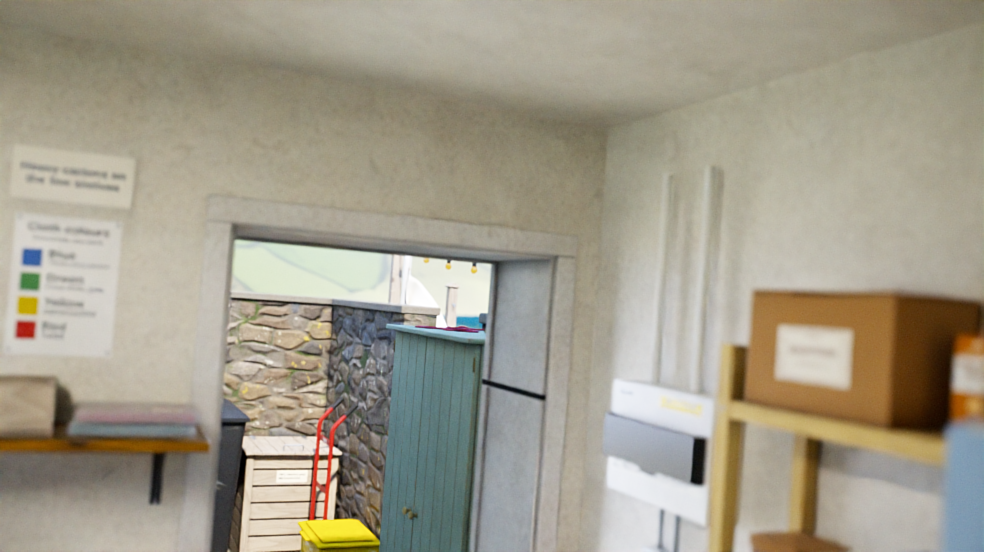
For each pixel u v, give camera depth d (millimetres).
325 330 6452
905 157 1512
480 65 1889
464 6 1519
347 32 1720
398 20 1623
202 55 1974
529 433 2393
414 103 2201
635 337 2226
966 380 1242
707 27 1534
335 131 2119
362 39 1760
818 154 1700
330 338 6468
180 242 1974
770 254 1800
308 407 6401
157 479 1880
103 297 1907
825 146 1685
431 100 2219
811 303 1401
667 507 1901
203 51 1939
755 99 1881
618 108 2190
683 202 2087
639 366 2199
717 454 1560
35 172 1849
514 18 1563
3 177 1831
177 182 1971
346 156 2130
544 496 2332
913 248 1482
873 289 1553
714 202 1939
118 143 1921
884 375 1263
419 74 2002
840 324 1344
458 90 2127
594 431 2368
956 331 1313
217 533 5470
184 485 1965
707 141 2022
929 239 1455
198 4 1613
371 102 2155
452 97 2204
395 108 2180
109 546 1913
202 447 1761
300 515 5785
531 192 2334
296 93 2080
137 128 1937
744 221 1882
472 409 3006
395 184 2180
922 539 1420
